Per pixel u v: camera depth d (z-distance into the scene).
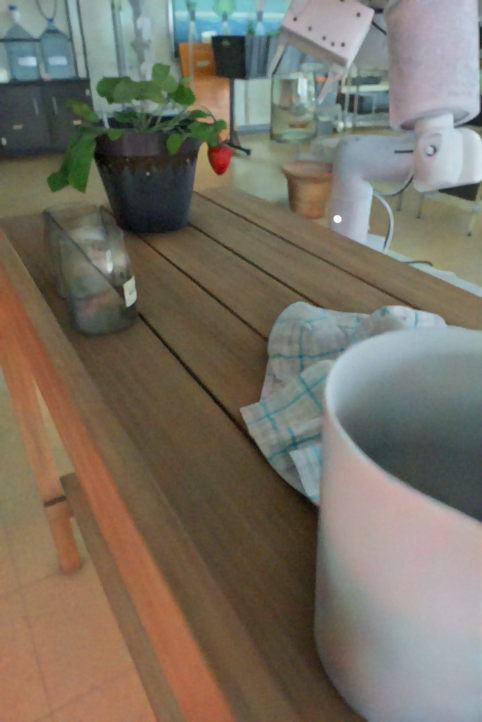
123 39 5.286
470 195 3.270
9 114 4.769
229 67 5.198
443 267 2.870
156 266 0.678
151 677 0.791
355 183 0.988
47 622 1.144
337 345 0.462
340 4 0.720
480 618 0.163
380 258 0.705
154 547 0.209
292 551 0.309
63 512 1.124
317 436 0.372
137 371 0.470
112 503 0.256
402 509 0.152
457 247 3.136
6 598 1.192
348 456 0.166
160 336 0.526
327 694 0.242
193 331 0.532
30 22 4.882
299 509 0.336
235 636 0.179
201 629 0.181
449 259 2.971
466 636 0.170
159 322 0.548
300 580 0.292
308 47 0.747
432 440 0.257
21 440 1.650
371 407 0.240
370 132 6.655
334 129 6.840
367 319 0.465
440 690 0.193
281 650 0.259
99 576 0.937
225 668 0.170
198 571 0.200
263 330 0.535
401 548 0.161
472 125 3.062
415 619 0.175
